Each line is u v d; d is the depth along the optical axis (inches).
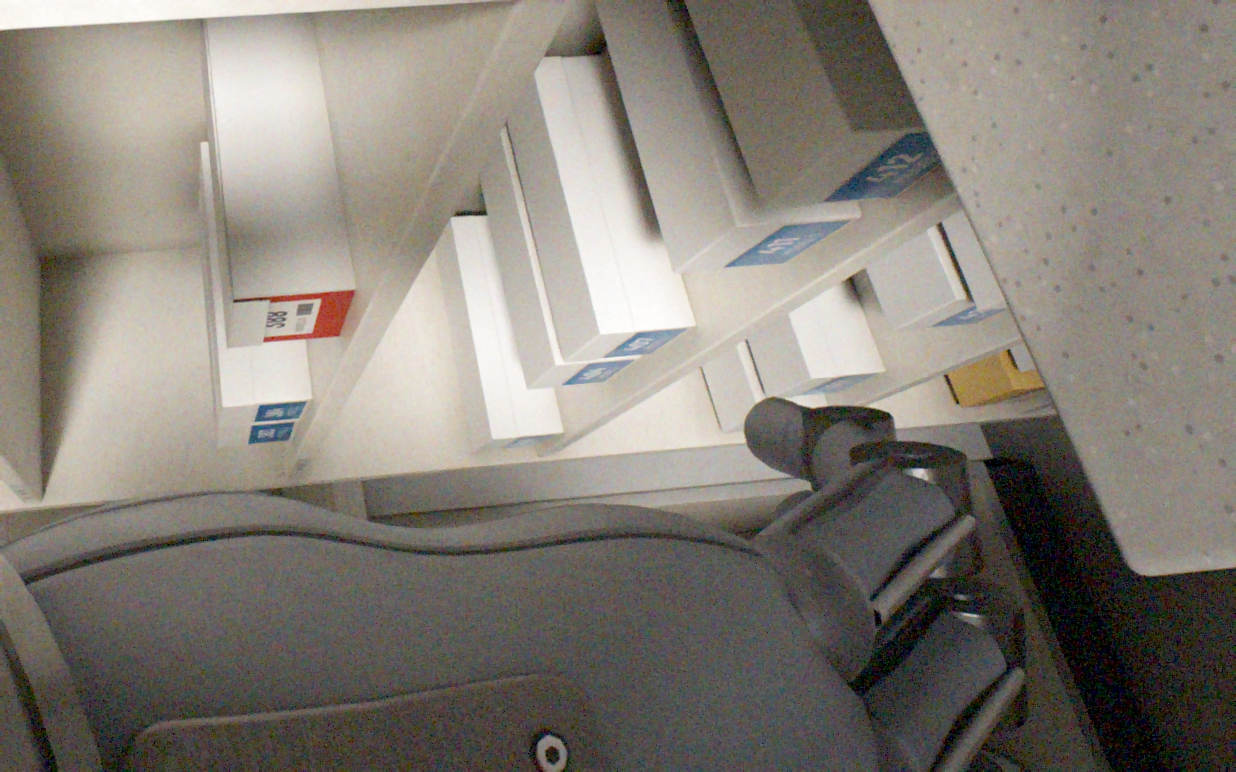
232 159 26.64
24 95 34.98
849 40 19.92
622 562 3.74
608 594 3.64
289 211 25.93
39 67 33.50
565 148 33.14
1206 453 7.02
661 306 30.87
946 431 49.55
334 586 3.49
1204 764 43.84
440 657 3.41
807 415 6.04
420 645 3.42
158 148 39.41
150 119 37.31
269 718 3.19
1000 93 8.53
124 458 44.30
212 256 35.45
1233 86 6.69
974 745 4.29
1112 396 7.69
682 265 25.36
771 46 21.16
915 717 4.22
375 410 45.66
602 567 3.72
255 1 12.00
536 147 34.57
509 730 3.31
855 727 3.71
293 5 12.15
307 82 27.94
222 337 34.19
